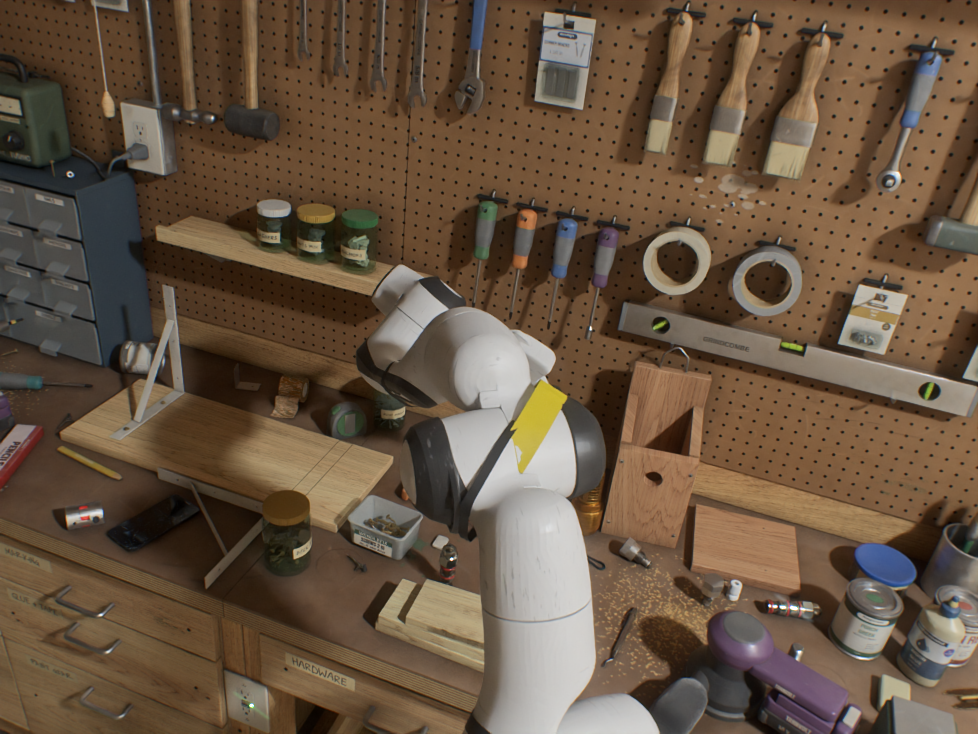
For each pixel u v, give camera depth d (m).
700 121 1.370
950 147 1.264
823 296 1.433
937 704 1.316
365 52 1.513
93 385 1.836
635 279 1.537
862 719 1.277
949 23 1.193
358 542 1.477
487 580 0.807
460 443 0.839
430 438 0.840
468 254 1.632
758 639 1.212
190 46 1.590
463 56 1.455
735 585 1.453
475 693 1.248
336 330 1.831
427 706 1.342
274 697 1.548
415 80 1.471
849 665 1.366
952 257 1.334
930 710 1.153
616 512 1.554
